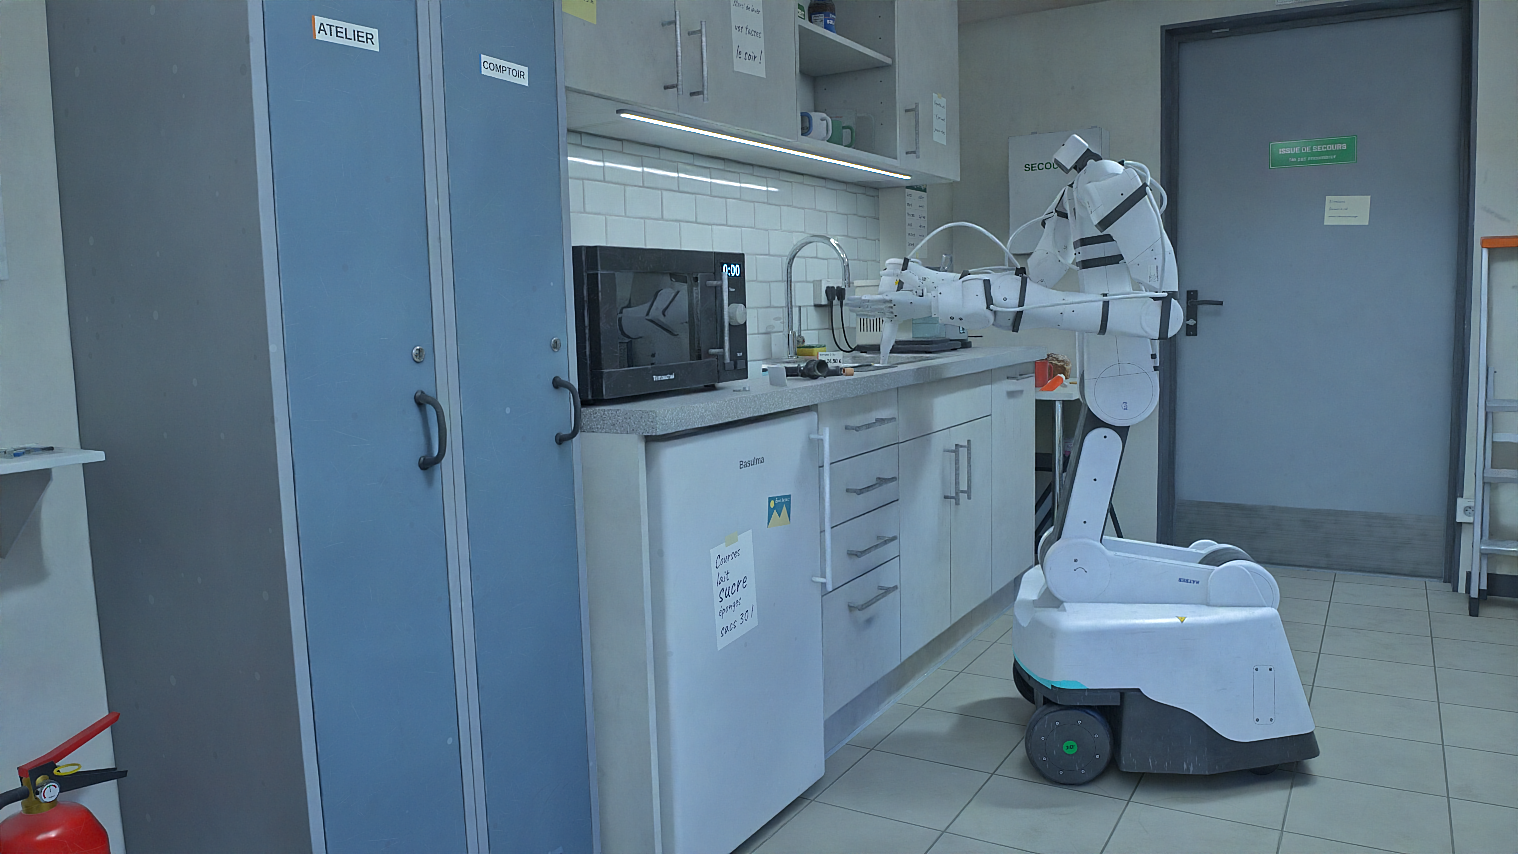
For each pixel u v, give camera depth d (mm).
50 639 1482
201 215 1291
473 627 1548
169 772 1479
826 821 2178
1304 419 3982
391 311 1399
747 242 3056
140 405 1411
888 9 3156
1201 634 2225
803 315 3357
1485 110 3448
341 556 1344
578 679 1750
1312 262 3910
